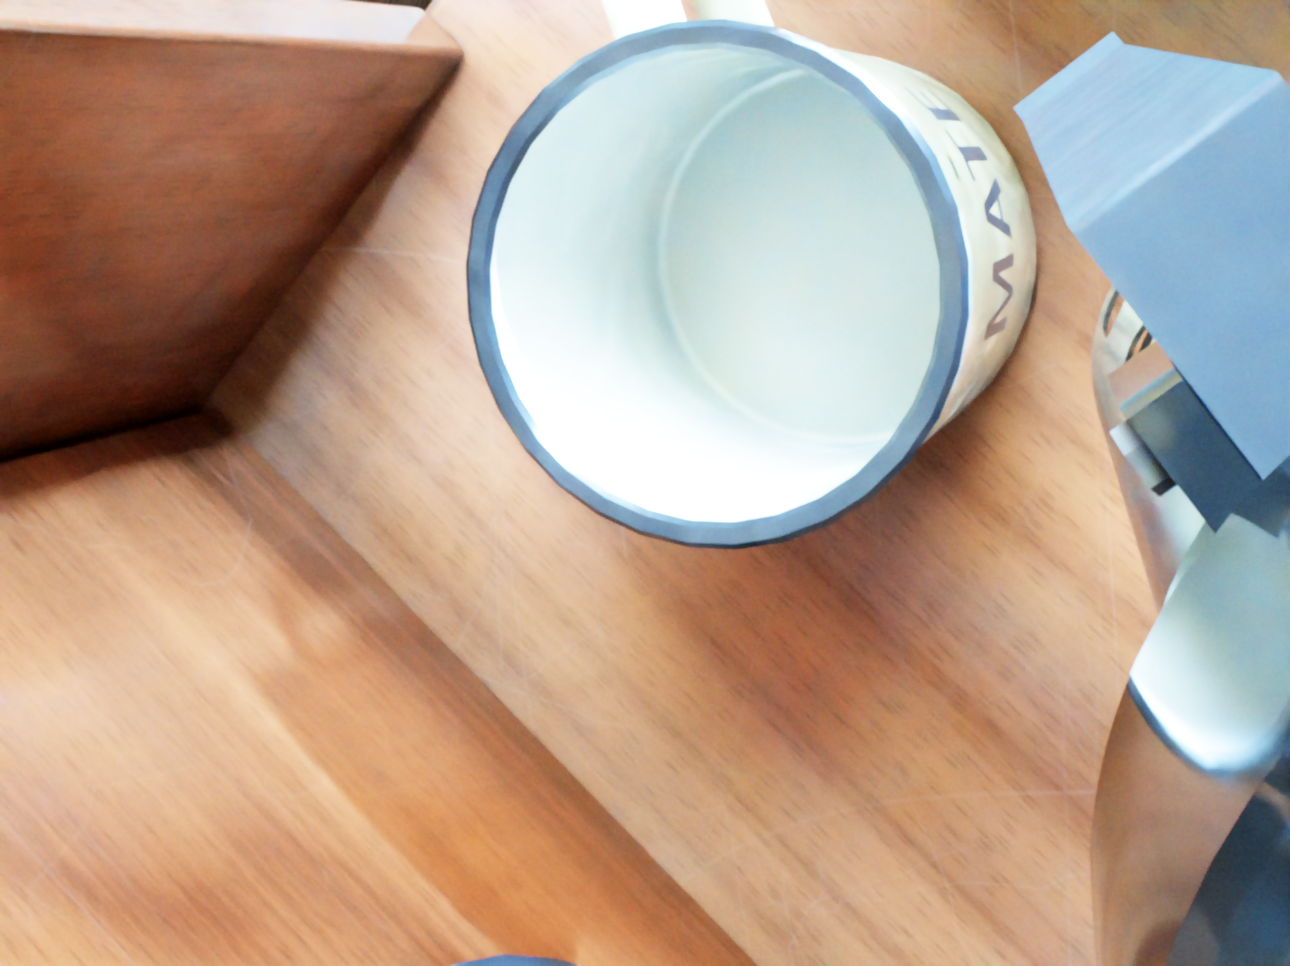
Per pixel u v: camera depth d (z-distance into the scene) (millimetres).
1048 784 410
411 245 445
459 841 402
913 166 311
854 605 419
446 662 451
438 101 437
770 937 440
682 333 421
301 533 453
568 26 422
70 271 365
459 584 455
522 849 415
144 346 418
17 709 347
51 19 301
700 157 413
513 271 355
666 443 379
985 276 335
